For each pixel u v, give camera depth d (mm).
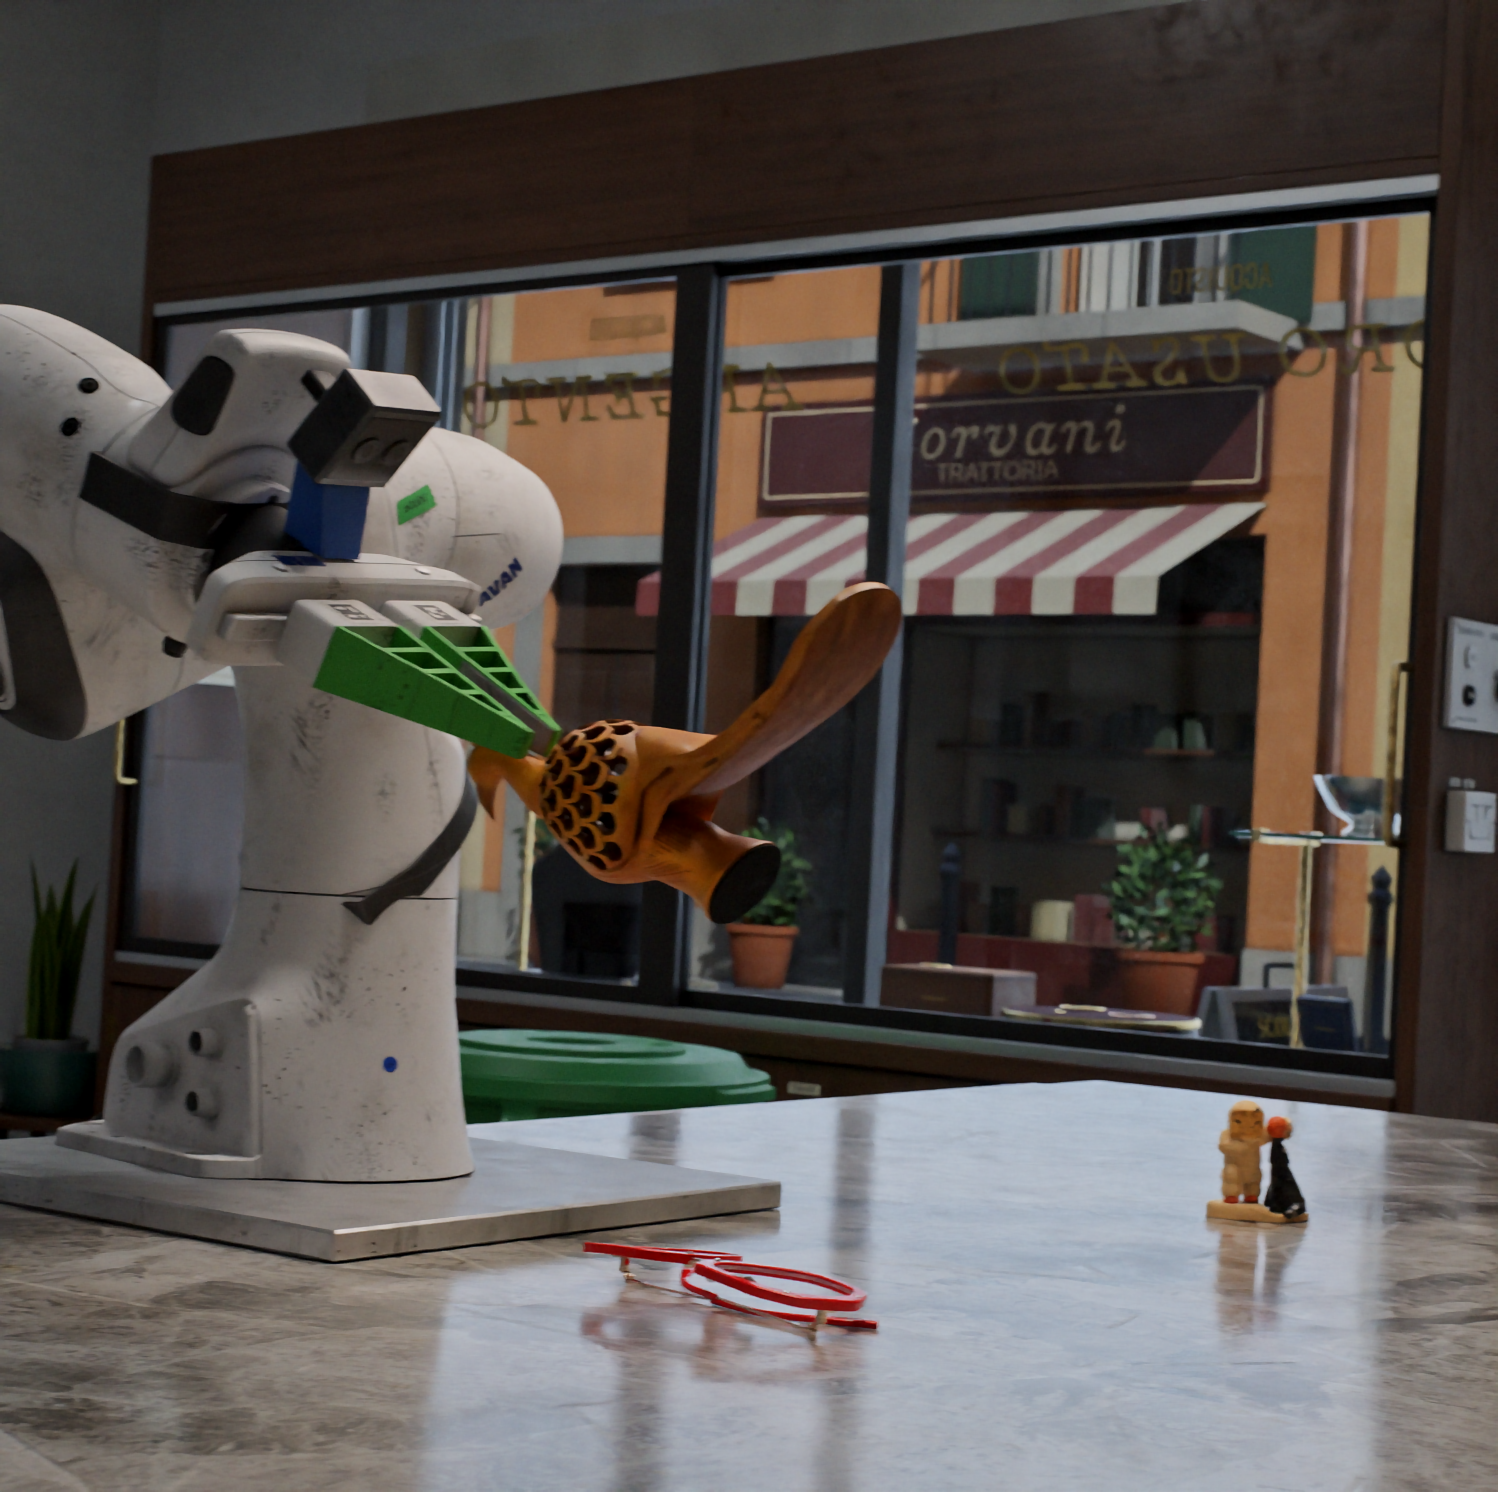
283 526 1139
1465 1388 1107
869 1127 1971
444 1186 1431
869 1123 1998
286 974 1441
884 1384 1053
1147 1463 942
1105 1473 924
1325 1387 1094
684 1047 4242
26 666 1209
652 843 1042
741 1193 1496
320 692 1432
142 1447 888
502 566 1513
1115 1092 2356
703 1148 1790
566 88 5606
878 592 995
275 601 1092
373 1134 1433
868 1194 1605
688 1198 1461
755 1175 1665
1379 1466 956
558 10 5631
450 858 1476
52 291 6139
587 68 5576
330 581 1113
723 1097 4055
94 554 1153
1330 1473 942
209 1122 1455
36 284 6106
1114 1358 1132
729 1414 985
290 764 1445
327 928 1440
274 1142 1423
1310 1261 1432
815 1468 909
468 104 5763
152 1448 888
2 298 6039
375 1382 1008
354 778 1441
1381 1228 1575
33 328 1197
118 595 1160
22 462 1168
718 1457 917
